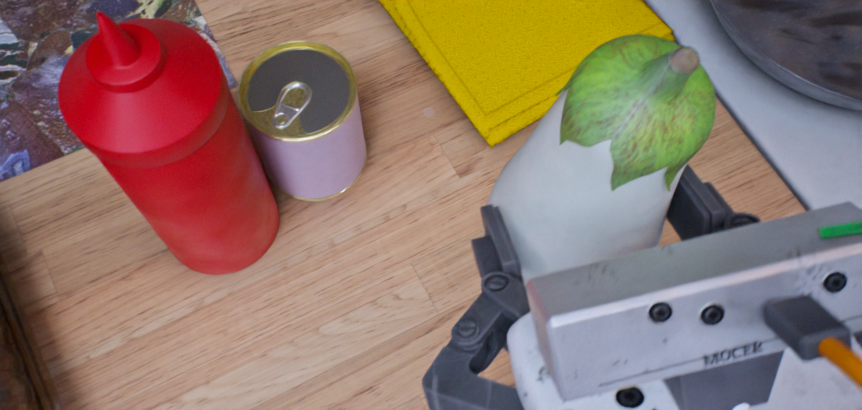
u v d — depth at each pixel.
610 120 0.277
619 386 0.214
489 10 0.654
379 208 0.601
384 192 0.606
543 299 0.215
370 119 0.631
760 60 0.608
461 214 0.598
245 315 0.568
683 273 0.213
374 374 0.552
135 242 0.590
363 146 0.596
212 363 0.555
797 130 0.629
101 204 0.602
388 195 0.605
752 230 0.225
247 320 0.567
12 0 0.674
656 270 0.217
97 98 0.408
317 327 0.565
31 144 0.621
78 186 0.608
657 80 0.264
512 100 0.621
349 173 0.590
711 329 0.211
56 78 0.645
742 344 0.213
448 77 0.629
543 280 0.224
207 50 0.433
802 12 0.657
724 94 0.643
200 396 0.546
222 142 0.449
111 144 0.411
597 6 0.653
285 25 0.666
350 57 0.654
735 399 0.231
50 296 0.575
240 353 0.558
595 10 0.652
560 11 0.653
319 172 0.564
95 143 0.413
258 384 0.549
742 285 0.207
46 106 0.635
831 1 0.661
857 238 0.211
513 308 0.296
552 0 0.657
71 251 0.588
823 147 0.623
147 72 0.400
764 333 0.213
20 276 0.581
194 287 0.577
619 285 0.214
